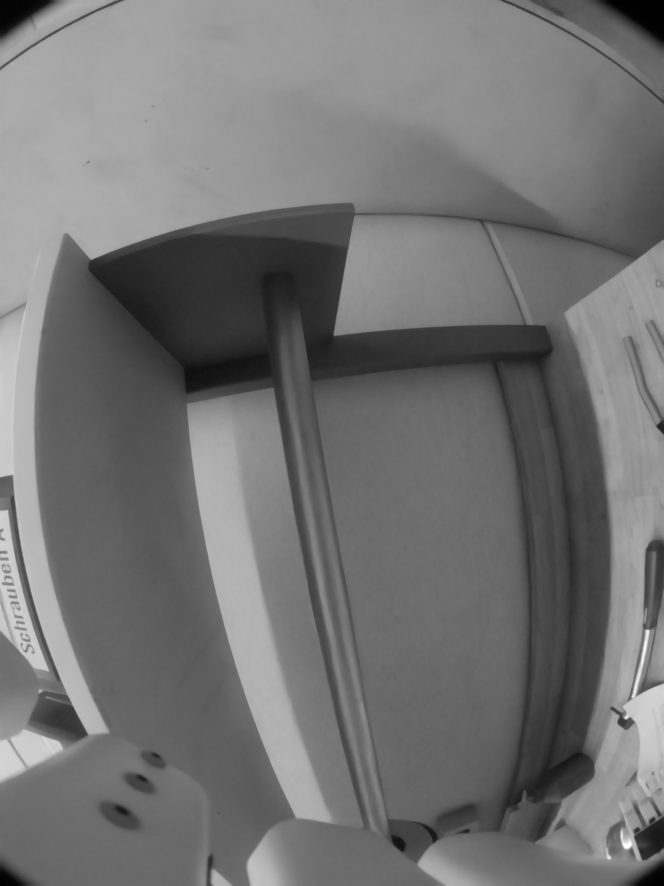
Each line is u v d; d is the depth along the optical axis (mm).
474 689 402
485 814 366
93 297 164
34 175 191
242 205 400
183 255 175
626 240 457
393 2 86
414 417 436
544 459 420
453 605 415
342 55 166
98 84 120
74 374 147
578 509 389
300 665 396
